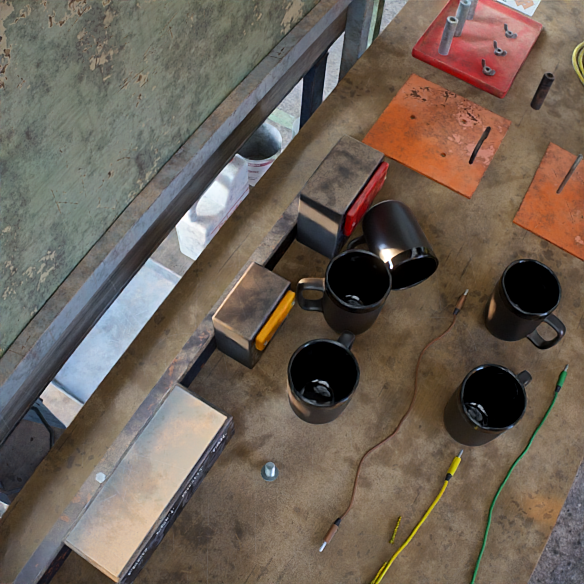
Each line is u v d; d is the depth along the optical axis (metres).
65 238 0.712
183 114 0.811
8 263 0.635
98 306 0.912
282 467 0.850
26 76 0.522
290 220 1.023
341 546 0.804
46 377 0.870
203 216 1.546
